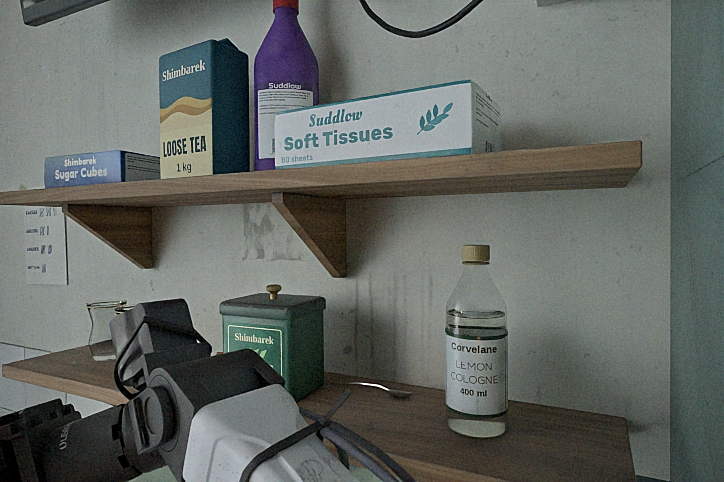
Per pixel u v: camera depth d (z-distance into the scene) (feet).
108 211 2.484
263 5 2.348
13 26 3.375
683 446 1.344
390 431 1.544
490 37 1.843
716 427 0.985
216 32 2.493
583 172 1.177
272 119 1.973
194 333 1.195
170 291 2.685
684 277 1.327
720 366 0.954
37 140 3.262
